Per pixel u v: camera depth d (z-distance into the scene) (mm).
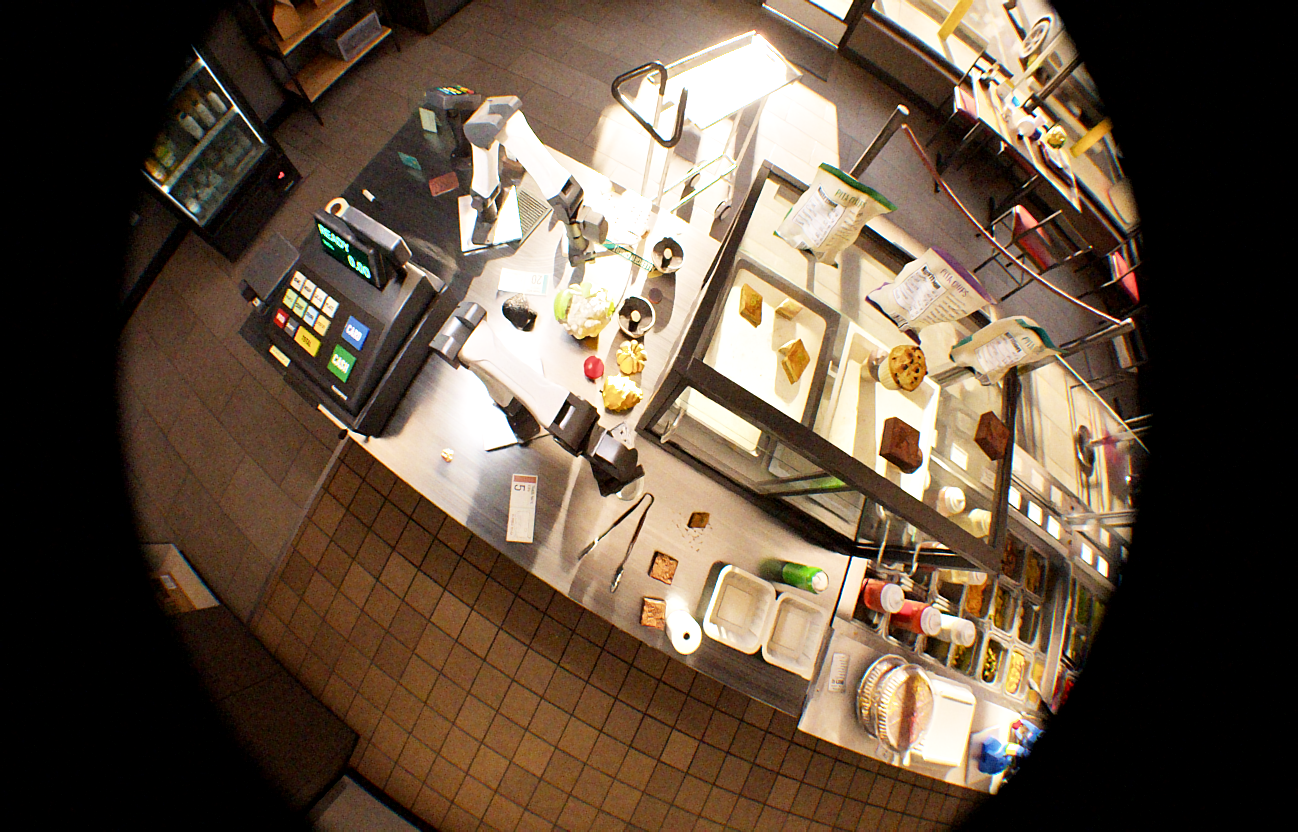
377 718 1383
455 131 1103
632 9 3052
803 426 552
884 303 612
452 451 939
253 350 1778
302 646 1415
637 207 1239
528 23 2828
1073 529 1071
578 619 1651
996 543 535
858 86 3183
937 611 919
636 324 1079
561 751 1461
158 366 1645
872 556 835
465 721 1445
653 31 2975
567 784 1416
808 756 1553
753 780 1500
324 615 1478
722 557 953
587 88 2643
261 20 1543
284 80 2112
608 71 2731
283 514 1574
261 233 1987
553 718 1503
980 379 616
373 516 1652
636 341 1062
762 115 2804
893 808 1482
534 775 1413
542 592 1666
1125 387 2671
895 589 927
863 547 882
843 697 859
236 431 1642
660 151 2530
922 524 529
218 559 1443
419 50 2605
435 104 974
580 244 1009
